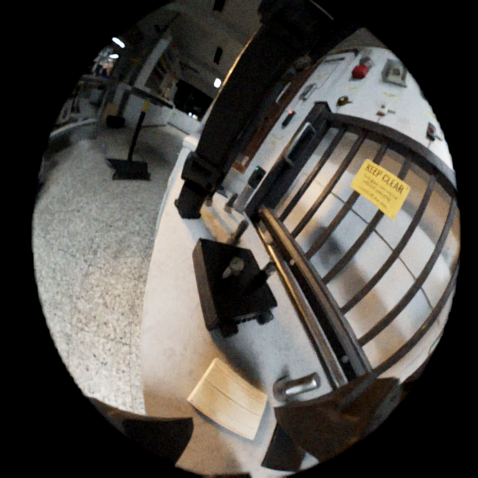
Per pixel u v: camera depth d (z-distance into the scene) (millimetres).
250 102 120
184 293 158
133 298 463
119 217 662
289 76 785
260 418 77
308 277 277
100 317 287
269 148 737
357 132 254
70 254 279
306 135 388
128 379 220
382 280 273
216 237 300
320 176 566
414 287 100
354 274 359
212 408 70
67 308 163
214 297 140
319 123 348
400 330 169
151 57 1085
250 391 100
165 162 1752
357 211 396
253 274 219
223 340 144
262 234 470
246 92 112
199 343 124
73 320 167
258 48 71
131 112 1637
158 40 849
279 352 174
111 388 141
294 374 151
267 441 56
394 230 268
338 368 200
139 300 480
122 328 340
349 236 406
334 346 183
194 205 263
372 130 197
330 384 153
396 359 80
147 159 1441
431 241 142
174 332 115
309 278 275
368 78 249
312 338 237
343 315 202
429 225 153
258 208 463
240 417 72
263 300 187
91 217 479
